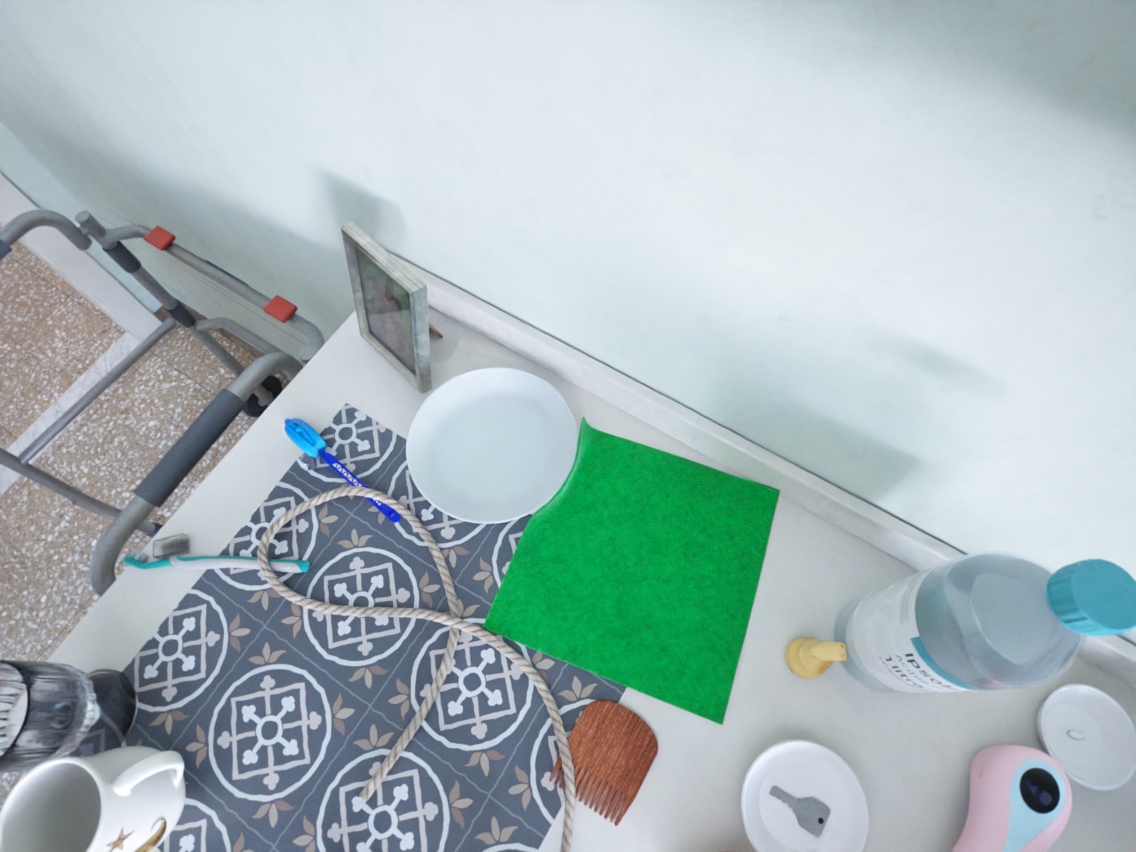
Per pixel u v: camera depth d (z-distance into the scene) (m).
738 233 0.376
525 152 0.424
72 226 0.969
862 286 0.356
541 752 0.513
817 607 0.556
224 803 0.503
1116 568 0.302
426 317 0.569
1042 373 0.333
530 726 0.522
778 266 0.380
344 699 0.534
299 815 0.498
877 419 0.447
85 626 0.566
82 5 0.605
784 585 0.565
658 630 0.548
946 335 0.350
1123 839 0.473
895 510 0.533
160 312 1.741
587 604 0.559
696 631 0.548
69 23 0.656
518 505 0.588
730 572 0.569
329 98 0.501
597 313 0.544
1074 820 0.480
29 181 1.306
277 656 0.550
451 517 0.600
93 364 1.749
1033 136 0.243
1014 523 0.454
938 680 0.406
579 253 0.486
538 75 0.362
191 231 1.072
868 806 0.490
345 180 0.602
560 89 0.361
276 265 0.955
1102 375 0.313
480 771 0.508
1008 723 0.511
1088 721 0.505
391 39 0.405
